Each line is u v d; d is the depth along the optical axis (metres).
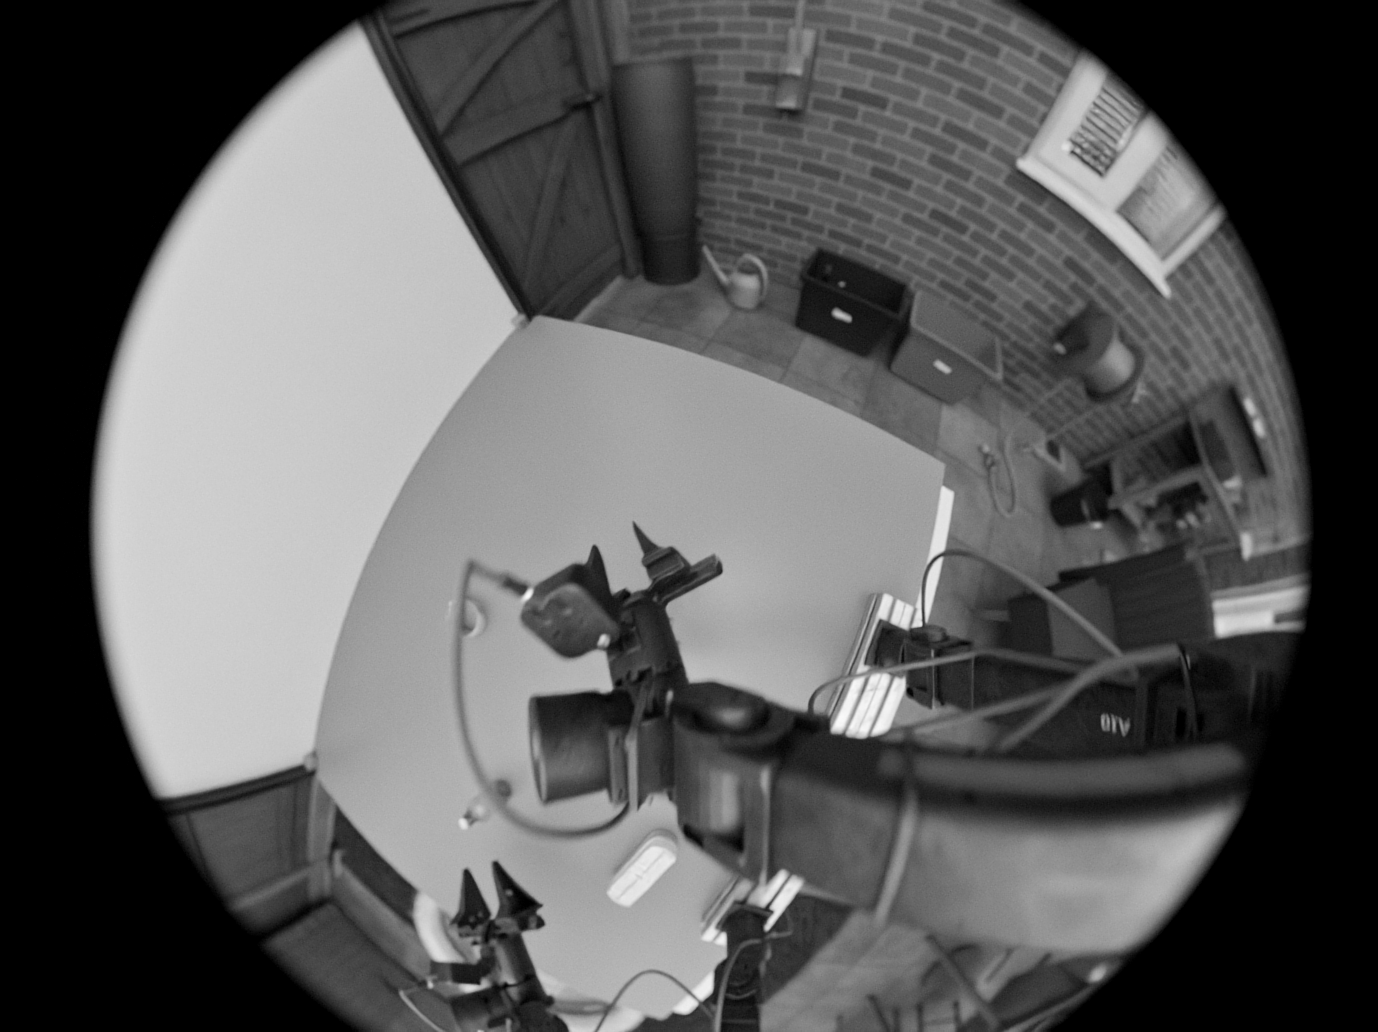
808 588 0.423
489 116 0.438
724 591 0.425
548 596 0.140
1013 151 0.398
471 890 0.196
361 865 0.660
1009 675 0.139
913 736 0.086
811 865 0.067
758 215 1.240
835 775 0.078
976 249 0.840
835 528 0.445
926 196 0.771
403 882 0.637
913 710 0.988
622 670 0.184
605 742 0.127
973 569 1.128
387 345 0.336
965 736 0.938
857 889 0.054
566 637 0.153
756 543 0.441
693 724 0.120
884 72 0.387
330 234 0.162
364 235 0.206
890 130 0.595
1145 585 0.513
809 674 0.392
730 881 0.302
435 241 0.309
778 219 1.218
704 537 0.445
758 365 1.404
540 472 0.477
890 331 1.493
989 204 0.640
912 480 0.464
